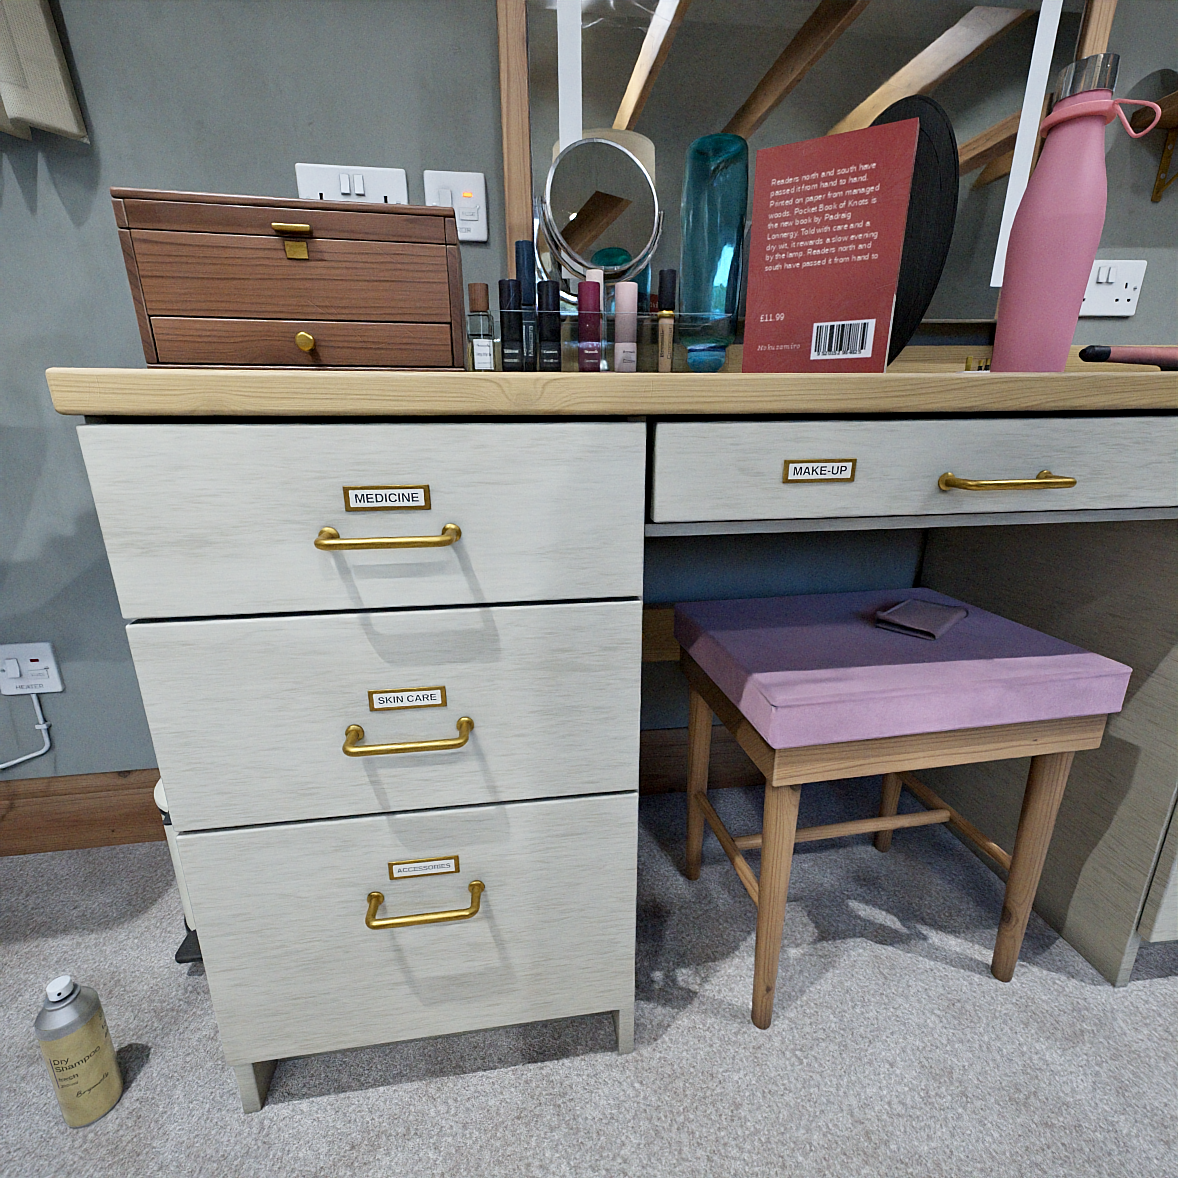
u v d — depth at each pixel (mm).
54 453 895
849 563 1125
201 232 469
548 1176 605
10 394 867
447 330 516
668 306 574
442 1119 653
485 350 808
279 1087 685
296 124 824
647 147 829
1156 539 721
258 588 487
